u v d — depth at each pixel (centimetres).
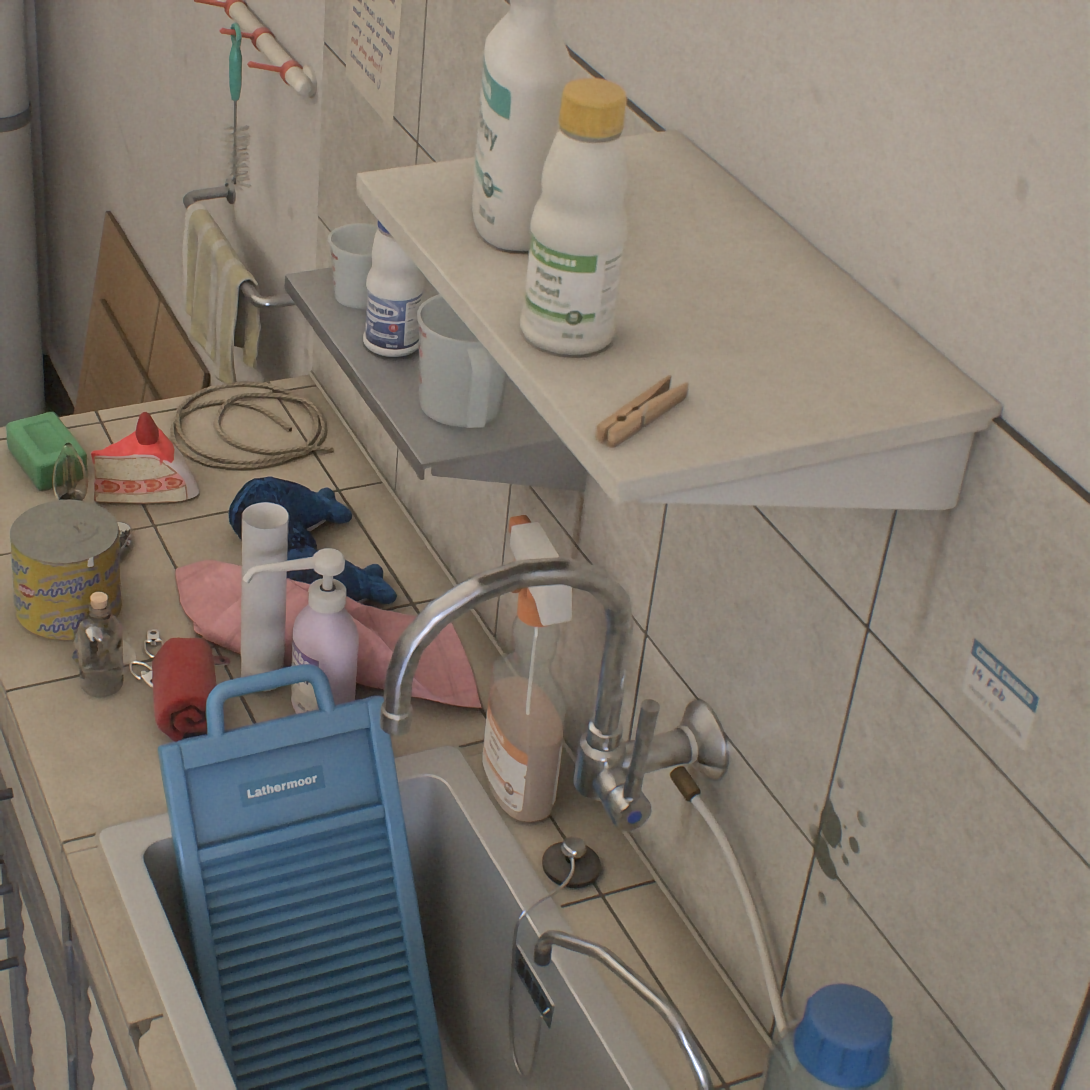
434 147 183.2
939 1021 129.5
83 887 161.8
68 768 173.1
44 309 368.6
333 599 172.6
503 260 125.3
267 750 168.0
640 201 133.0
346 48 200.0
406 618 190.9
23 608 187.2
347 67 200.2
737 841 151.2
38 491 206.9
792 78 128.1
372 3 190.9
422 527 203.1
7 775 197.9
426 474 199.4
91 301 334.4
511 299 121.3
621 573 161.9
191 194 245.2
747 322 120.2
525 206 124.1
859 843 134.9
